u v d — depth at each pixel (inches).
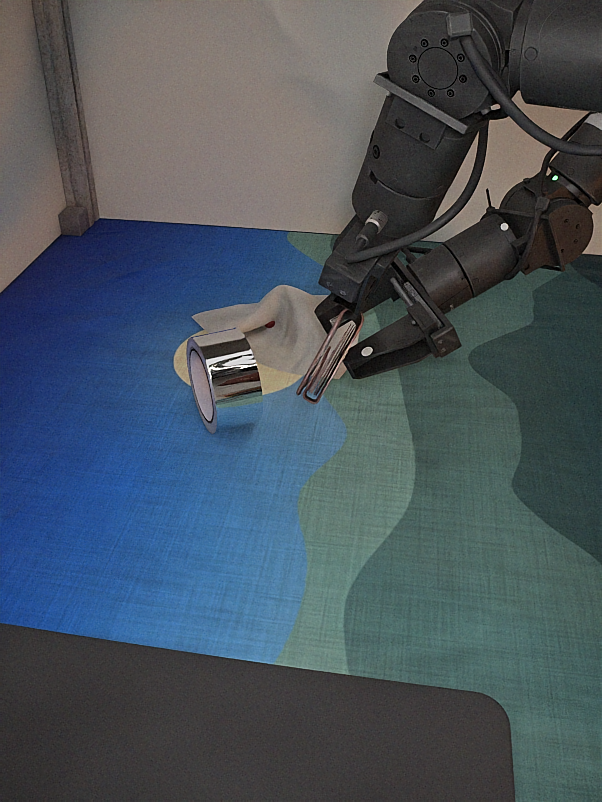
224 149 45.88
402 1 39.36
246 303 40.38
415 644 22.74
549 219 23.79
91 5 41.86
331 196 46.66
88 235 47.69
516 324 38.88
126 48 43.05
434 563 25.43
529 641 22.83
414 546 26.06
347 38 40.93
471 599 24.17
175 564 25.27
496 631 23.14
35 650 22.16
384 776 19.16
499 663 22.19
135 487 28.37
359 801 18.62
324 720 20.46
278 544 26.08
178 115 45.02
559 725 20.52
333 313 27.20
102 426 31.43
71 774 19.06
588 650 22.56
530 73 13.63
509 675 21.85
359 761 19.49
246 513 27.31
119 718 20.41
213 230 48.46
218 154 46.13
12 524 26.67
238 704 20.83
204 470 29.22
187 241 47.00
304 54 41.79
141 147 46.61
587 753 19.84
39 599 23.94
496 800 18.64
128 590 24.32
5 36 38.59
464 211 45.89
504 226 24.81
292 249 46.15
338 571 25.10
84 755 19.50
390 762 19.47
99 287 41.78
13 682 21.25
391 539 26.33
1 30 38.14
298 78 42.65
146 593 24.23
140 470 29.18
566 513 27.45
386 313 39.65
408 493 28.28
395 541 26.25
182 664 21.87
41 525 26.66
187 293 41.27
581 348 37.01
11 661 21.82
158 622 23.30
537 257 24.83
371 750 19.75
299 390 23.58
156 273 43.27
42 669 21.63
